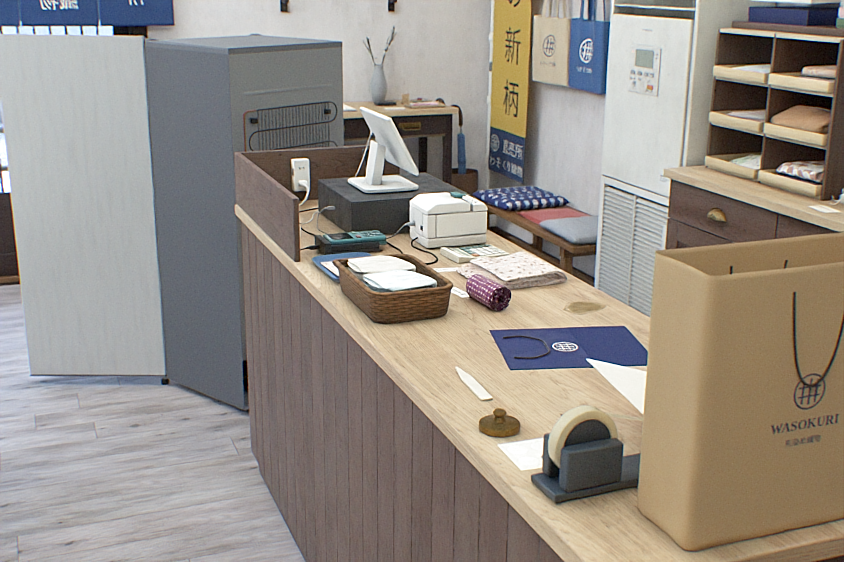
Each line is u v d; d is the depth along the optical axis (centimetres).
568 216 514.7
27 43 376.9
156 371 413.4
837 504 138.5
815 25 343.9
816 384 130.9
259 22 554.1
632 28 414.0
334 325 232.8
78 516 317.5
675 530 132.8
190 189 377.9
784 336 127.1
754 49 378.8
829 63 355.4
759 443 130.7
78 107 383.5
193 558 295.5
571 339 205.9
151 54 375.9
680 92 388.4
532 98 578.1
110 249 399.0
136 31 531.7
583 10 503.8
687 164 392.1
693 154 391.9
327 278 245.0
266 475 322.5
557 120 554.0
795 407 131.3
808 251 140.5
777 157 358.3
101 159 389.1
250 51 355.0
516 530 151.5
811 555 135.0
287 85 370.3
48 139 386.8
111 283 402.9
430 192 291.0
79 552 298.2
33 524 312.9
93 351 410.7
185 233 385.7
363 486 223.5
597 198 523.2
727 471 130.1
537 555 145.7
